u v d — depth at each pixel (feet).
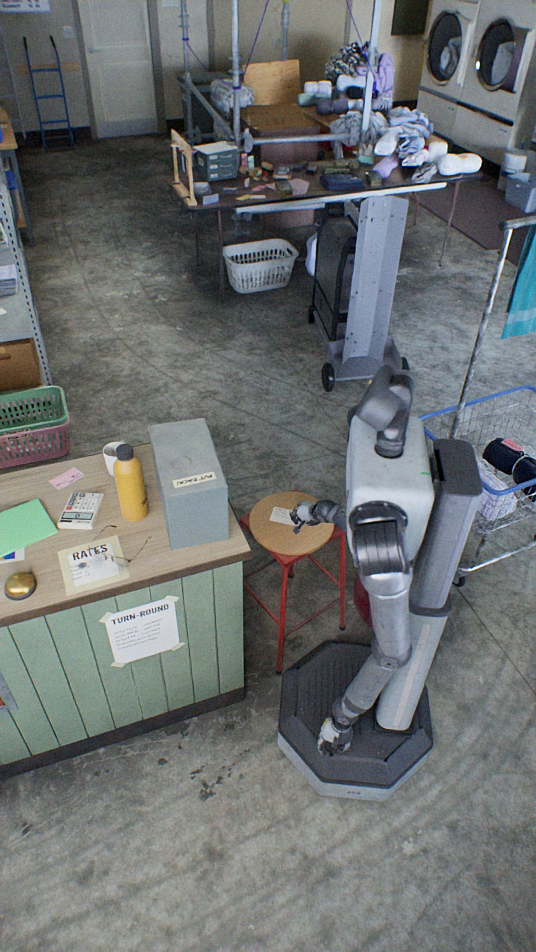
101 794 7.357
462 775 7.533
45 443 11.438
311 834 7.050
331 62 22.937
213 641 7.090
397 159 17.000
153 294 16.738
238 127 16.686
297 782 7.468
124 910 6.504
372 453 4.850
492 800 7.320
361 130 17.416
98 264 18.075
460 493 4.685
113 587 5.824
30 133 26.595
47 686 6.571
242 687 7.997
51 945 6.298
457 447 5.083
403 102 31.058
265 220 19.773
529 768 7.593
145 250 18.825
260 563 9.914
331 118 20.486
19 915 6.477
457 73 24.299
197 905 6.540
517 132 22.690
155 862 6.834
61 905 6.536
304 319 15.791
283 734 7.288
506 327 7.263
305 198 15.337
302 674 7.573
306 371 14.036
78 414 12.797
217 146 15.941
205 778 7.498
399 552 4.325
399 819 7.168
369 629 9.031
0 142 17.186
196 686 7.575
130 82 26.667
